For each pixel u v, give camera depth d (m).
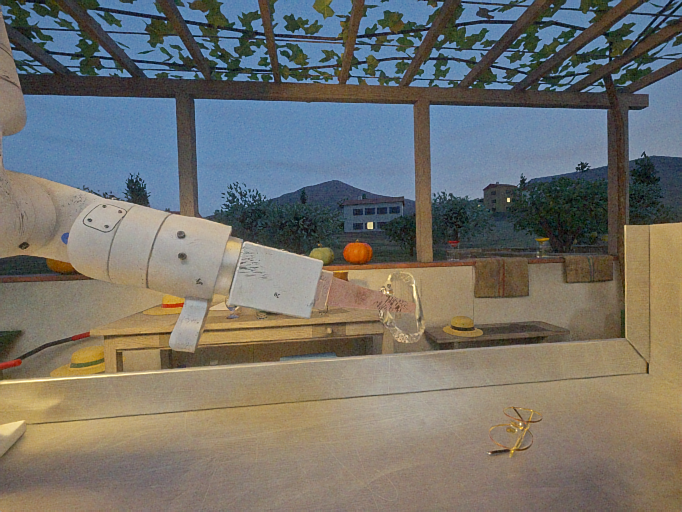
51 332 2.187
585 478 0.325
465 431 0.412
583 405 0.469
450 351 0.534
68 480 0.343
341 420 0.447
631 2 1.720
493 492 0.310
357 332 1.705
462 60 2.370
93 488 0.330
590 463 0.346
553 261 2.606
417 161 2.546
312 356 1.866
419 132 2.510
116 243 0.219
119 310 2.235
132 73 2.226
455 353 0.533
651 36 2.083
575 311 2.652
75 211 0.250
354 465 0.354
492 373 0.541
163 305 1.956
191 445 0.399
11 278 2.140
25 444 0.411
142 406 0.476
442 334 2.251
